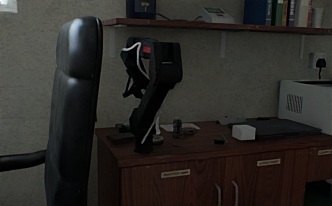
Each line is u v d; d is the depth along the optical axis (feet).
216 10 5.024
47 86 4.752
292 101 5.624
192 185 4.138
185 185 4.103
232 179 4.334
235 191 4.383
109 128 5.044
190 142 4.458
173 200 4.080
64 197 2.722
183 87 5.490
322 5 6.190
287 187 4.685
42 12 4.569
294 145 4.592
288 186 4.688
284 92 5.793
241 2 5.598
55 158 2.911
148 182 3.921
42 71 4.696
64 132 2.683
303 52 6.220
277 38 5.968
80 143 2.665
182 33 5.326
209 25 4.549
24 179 4.857
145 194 3.934
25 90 4.660
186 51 5.402
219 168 4.235
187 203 4.157
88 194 5.232
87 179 2.740
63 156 2.698
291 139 4.727
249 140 4.623
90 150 2.706
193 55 5.456
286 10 5.154
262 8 5.077
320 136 4.923
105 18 4.873
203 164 4.142
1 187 4.765
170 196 4.056
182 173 4.058
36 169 4.892
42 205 5.011
